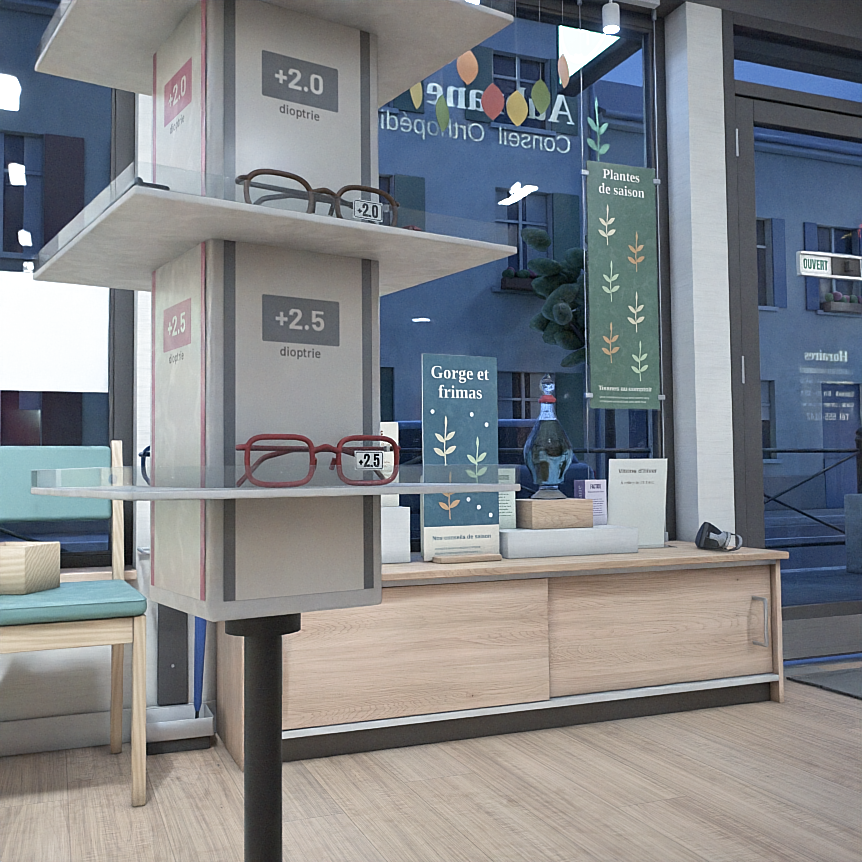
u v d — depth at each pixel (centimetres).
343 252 75.9
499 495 293.8
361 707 242.8
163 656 261.3
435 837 188.4
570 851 180.7
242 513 71.2
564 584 269.4
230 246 71.6
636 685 276.8
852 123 371.2
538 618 263.3
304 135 75.6
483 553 277.7
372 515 77.5
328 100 77.0
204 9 72.7
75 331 273.1
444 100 314.5
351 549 76.3
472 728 258.3
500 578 259.3
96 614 204.8
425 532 269.8
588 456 329.3
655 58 352.4
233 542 70.7
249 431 71.8
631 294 339.2
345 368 76.7
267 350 72.9
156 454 80.5
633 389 337.5
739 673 290.9
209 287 71.0
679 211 345.4
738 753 241.9
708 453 336.7
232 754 242.5
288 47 75.2
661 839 186.2
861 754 240.0
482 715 259.6
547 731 264.1
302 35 75.9
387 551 268.2
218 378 70.7
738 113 350.0
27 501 240.2
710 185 342.9
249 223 66.8
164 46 80.8
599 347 333.1
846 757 237.6
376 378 78.4
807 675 327.2
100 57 83.7
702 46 344.7
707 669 286.5
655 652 279.8
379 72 87.5
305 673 237.8
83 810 205.6
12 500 238.8
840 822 194.1
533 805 205.8
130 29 78.5
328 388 75.8
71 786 221.5
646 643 278.8
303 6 74.9
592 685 271.2
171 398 77.5
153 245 72.9
